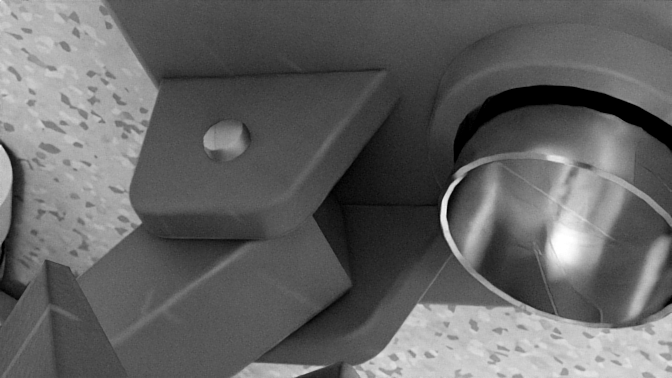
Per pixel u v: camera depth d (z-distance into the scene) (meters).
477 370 0.418
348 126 0.329
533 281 0.337
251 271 0.334
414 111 0.340
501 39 0.315
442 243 0.353
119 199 0.419
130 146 0.402
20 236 0.445
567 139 0.304
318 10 0.329
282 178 0.324
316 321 0.348
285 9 0.332
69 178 0.420
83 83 0.392
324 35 0.333
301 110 0.334
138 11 0.347
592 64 0.304
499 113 0.315
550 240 0.342
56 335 0.108
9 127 0.413
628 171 0.301
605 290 0.335
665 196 0.303
